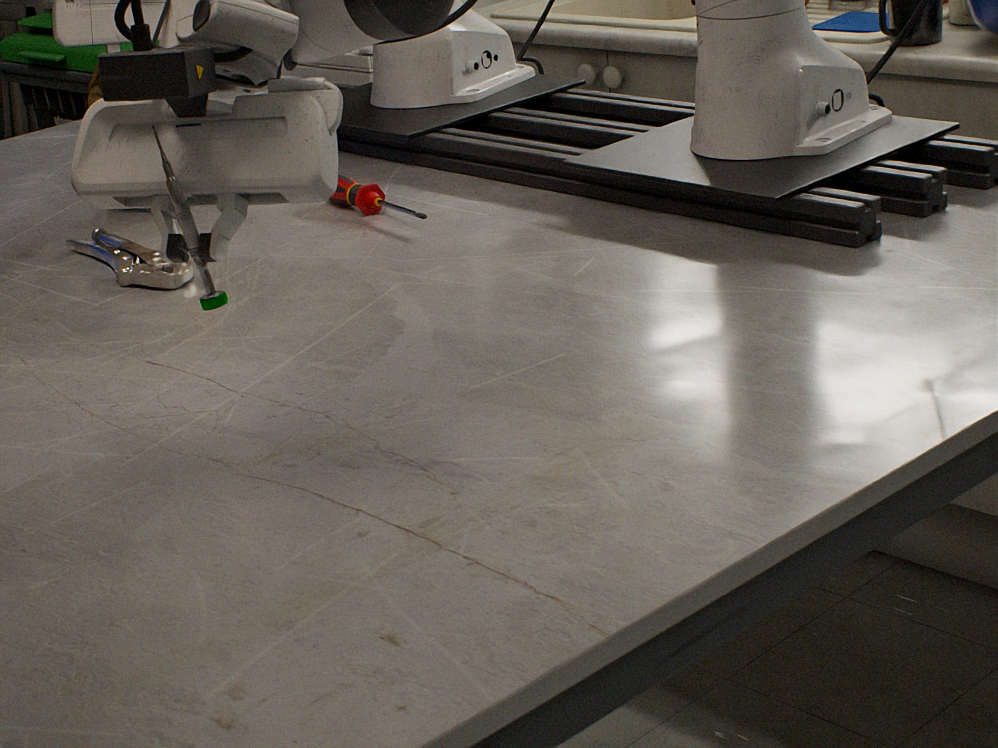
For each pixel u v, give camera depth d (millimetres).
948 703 2434
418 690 948
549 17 3000
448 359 1424
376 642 1003
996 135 2388
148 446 1323
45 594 1109
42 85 3701
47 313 1668
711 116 1736
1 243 1930
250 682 977
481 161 1955
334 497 1197
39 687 999
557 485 1173
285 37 1198
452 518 1144
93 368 1504
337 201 1898
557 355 1404
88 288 1730
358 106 2172
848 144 1733
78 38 1883
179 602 1078
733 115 1718
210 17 1181
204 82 1170
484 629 1003
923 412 1216
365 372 1418
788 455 1176
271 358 1476
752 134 1715
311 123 1204
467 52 2137
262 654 1005
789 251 1584
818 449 1179
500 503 1157
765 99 1704
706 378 1321
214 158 1220
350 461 1252
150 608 1075
